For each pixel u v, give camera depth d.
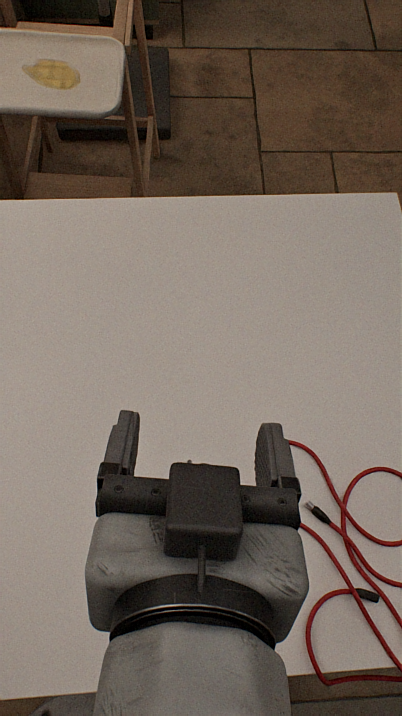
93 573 0.195
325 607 0.710
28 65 1.055
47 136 1.845
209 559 0.202
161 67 2.039
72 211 0.927
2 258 0.885
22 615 0.689
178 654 0.163
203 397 0.811
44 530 0.729
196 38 2.204
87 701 1.271
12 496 0.743
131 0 1.104
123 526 0.211
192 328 0.854
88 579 0.197
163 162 1.951
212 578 0.188
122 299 0.867
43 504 0.741
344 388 0.828
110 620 0.213
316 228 0.939
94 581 0.195
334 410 0.814
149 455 0.774
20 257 0.887
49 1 1.992
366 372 0.840
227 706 0.152
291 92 2.116
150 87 1.601
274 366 0.836
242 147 1.998
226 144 1.999
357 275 0.906
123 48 1.066
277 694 0.170
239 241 0.921
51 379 0.810
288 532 0.216
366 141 2.041
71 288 0.870
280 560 0.205
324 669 0.682
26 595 0.697
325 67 2.178
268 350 0.846
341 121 2.073
